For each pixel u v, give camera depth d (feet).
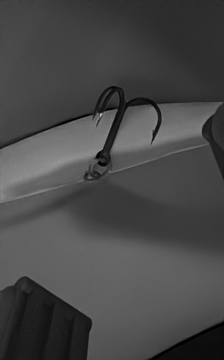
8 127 0.330
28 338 0.228
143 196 0.434
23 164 0.298
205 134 0.202
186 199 0.462
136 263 0.500
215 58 0.362
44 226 0.409
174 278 0.551
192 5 0.324
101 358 0.610
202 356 0.646
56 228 0.417
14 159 0.300
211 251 0.544
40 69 0.311
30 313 0.239
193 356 0.648
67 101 0.335
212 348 0.651
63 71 0.318
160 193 0.441
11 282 0.441
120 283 0.513
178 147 0.329
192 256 0.535
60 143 0.309
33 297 0.248
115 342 0.597
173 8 0.320
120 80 0.341
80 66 0.321
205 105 0.346
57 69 0.316
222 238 0.535
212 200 0.480
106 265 0.482
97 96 0.342
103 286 0.504
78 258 0.456
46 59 0.308
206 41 0.348
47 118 0.338
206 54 0.356
